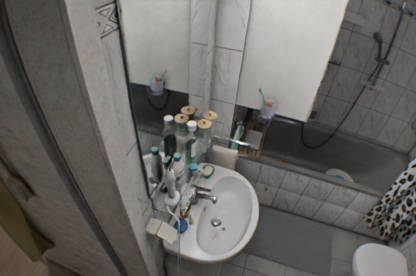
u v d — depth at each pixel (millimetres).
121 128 575
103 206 726
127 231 806
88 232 910
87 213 821
